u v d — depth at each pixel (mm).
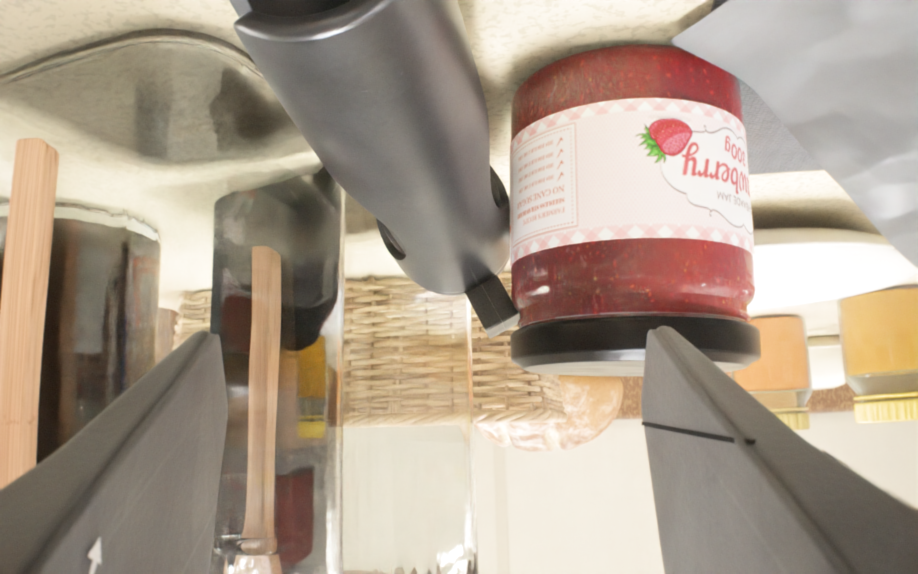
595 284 173
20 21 163
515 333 194
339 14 102
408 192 153
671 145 176
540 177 187
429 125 134
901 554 52
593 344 170
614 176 175
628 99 178
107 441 66
